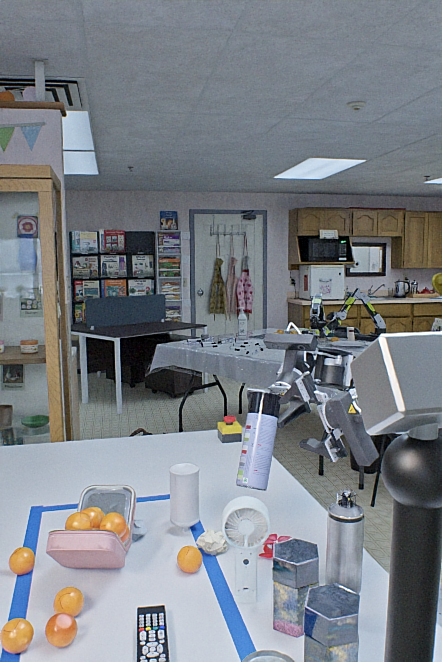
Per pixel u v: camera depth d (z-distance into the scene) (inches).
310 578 33.23
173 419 192.55
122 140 158.62
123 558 40.06
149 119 135.74
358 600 28.91
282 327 291.77
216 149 172.90
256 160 192.03
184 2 73.99
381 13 77.20
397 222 283.26
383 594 37.71
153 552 43.84
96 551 36.34
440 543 7.35
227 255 280.66
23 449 68.74
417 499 7.06
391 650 7.70
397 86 110.26
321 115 133.01
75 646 32.66
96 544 36.16
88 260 266.24
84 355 212.73
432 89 111.92
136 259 270.67
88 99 117.95
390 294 300.44
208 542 42.99
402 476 7.11
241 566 36.59
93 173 216.27
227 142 162.90
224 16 78.53
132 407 209.10
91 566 40.71
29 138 93.86
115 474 60.46
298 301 271.24
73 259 264.87
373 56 94.02
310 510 51.17
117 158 185.63
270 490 55.88
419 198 297.25
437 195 291.82
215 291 281.90
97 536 36.47
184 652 32.17
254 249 282.97
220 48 90.59
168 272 274.06
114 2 73.57
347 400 34.36
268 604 36.85
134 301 229.59
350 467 145.42
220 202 276.74
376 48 90.38
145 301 233.94
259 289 286.28
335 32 84.07
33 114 93.68
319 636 28.00
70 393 101.16
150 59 95.20
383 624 34.46
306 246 274.10
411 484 7.04
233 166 203.73
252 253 283.05
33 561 40.64
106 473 60.76
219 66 99.00
